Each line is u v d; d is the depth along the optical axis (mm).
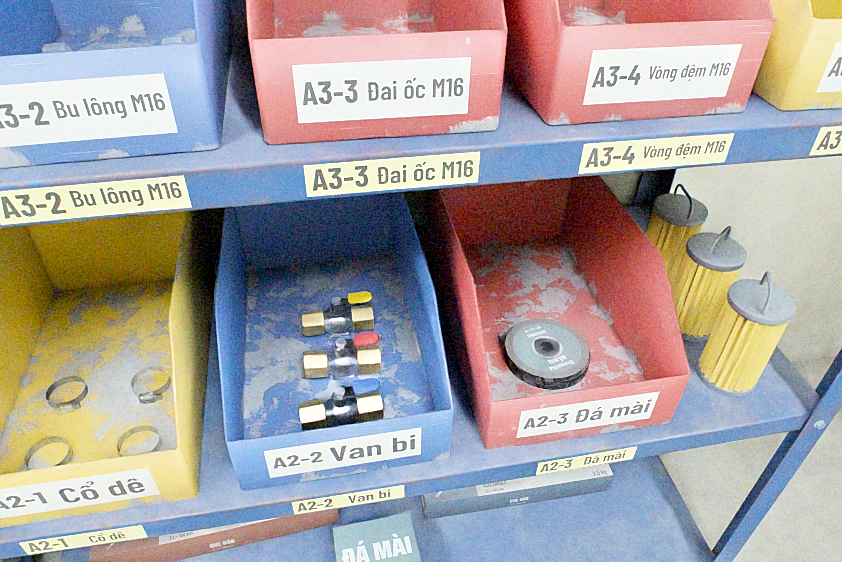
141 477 554
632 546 955
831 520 1120
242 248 827
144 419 657
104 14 526
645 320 699
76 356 725
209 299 781
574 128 409
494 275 856
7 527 562
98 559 868
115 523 569
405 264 779
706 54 397
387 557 846
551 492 1001
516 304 810
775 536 1096
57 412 653
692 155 423
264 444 558
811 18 399
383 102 376
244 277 813
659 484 1041
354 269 861
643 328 706
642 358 715
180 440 549
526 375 697
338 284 836
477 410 654
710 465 1211
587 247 836
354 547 856
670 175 961
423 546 952
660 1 515
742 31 392
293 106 368
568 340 735
